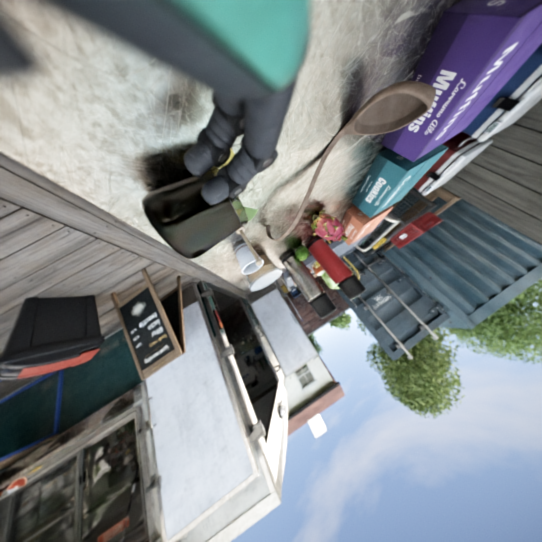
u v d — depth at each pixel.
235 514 1.172
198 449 1.251
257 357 3.635
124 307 1.340
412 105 0.200
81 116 0.114
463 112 0.243
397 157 0.340
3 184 0.615
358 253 2.776
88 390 1.709
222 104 0.090
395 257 2.629
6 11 0.079
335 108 0.213
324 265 0.561
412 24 0.179
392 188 0.363
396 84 0.176
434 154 0.329
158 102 0.128
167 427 1.330
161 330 1.237
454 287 2.344
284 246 0.504
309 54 0.153
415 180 0.396
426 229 1.606
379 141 0.322
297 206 0.357
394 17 0.165
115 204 0.169
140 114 0.128
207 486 1.158
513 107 0.846
